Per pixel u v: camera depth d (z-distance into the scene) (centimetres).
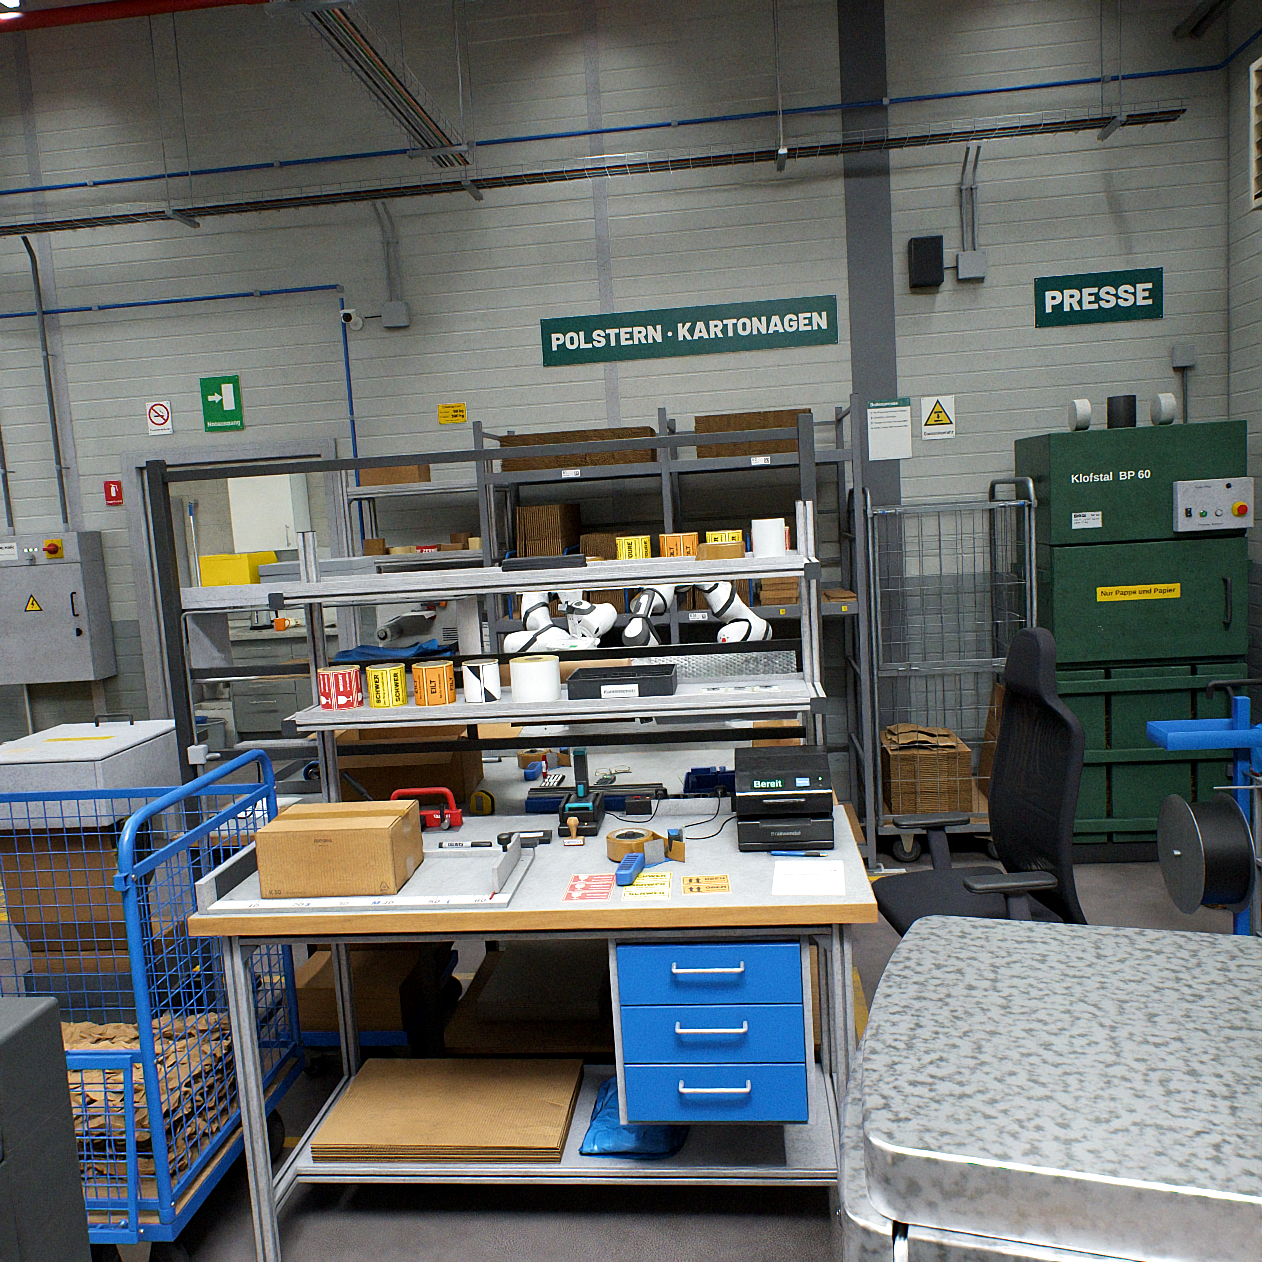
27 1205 55.8
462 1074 289.2
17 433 600.0
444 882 243.2
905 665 485.4
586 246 555.7
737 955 226.6
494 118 552.9
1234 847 354.7
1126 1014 152.4
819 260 544.7
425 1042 360.9
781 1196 270.3
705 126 542.6
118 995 304.5
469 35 549.2
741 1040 228.7
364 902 233.7
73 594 584.1
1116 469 465.0
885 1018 155.7
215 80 565.3
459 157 511.0
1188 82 517.2
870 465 553.7
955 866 493.5
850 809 553.3
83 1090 225.9
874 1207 128.3
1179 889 373.4
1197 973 163.3
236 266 576.0
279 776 371.5
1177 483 458.0
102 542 602.5
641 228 551.8
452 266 564.1
